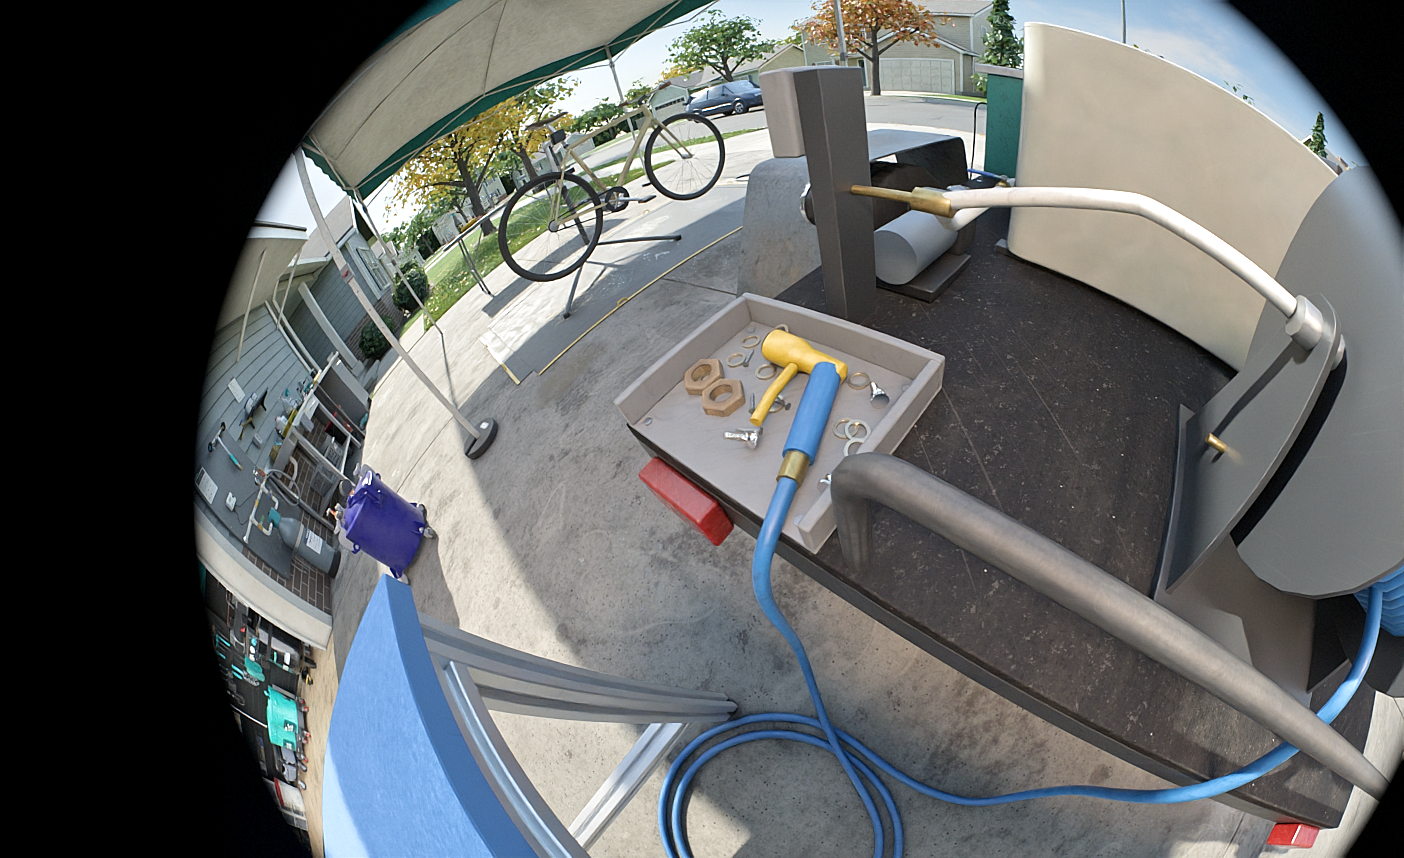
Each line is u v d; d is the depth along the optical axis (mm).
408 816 58
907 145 589
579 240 2624
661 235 2135
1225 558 250
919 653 743
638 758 494
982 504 168
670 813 598
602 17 1067
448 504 1132
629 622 835
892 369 415
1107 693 231
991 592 290
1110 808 487
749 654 778
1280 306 116
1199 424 295
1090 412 370
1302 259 107
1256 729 161
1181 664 117
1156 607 129
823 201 323
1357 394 63
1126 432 352
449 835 61
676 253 1886
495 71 940
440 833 60
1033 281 513
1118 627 134
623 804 461
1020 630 271
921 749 641
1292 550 120
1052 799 535
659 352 1360
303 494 979
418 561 1003
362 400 2006
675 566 900
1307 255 97
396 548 866
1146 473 323
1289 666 169
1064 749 587
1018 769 586
